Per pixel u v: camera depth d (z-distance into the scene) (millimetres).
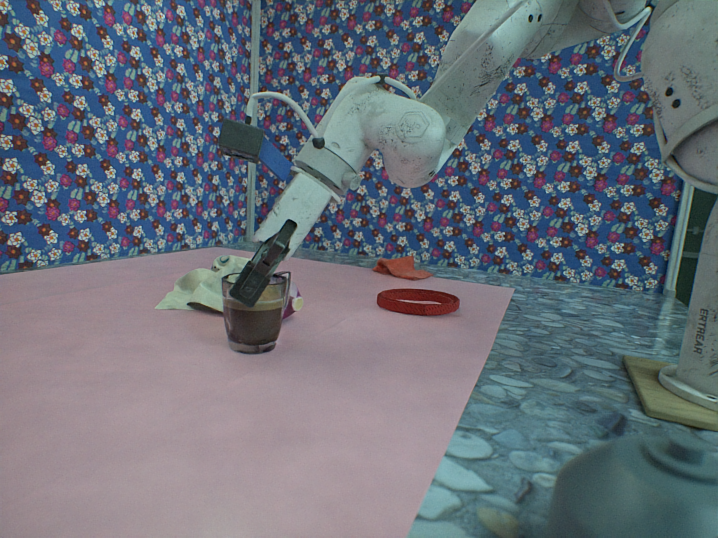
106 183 1084
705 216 3422
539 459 366
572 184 1193
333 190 585
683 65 425
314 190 518
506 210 1267
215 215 1450
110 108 1069
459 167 1303
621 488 209
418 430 395
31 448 333
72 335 567
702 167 416
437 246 1358
